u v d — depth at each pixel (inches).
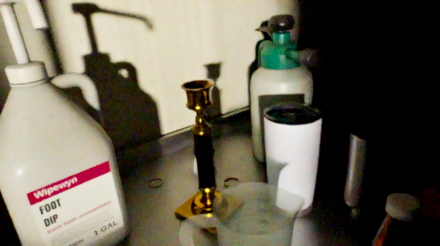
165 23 27.35
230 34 31.49
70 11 23.03
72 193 16.85
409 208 12.07
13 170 15.20
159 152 29.40
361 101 48.66
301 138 18.23
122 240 19.90
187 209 21.88
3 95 22.15
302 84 23.92
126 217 19.89
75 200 17.06
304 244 18.69
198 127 19.34
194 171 26.22
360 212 20.79
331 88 43.42
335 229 19.59
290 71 24.07
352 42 43.20
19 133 15.59
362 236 18.92
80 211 17.40
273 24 23.60
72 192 16.84
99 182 17.71
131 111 27.82
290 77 23.81
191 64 29.92
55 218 16.59
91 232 18.16
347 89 45.65
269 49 24.26
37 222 16.05
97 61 25.04
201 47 30.03
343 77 44.28
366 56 46.03
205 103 18.60
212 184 20.92
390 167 25.22
